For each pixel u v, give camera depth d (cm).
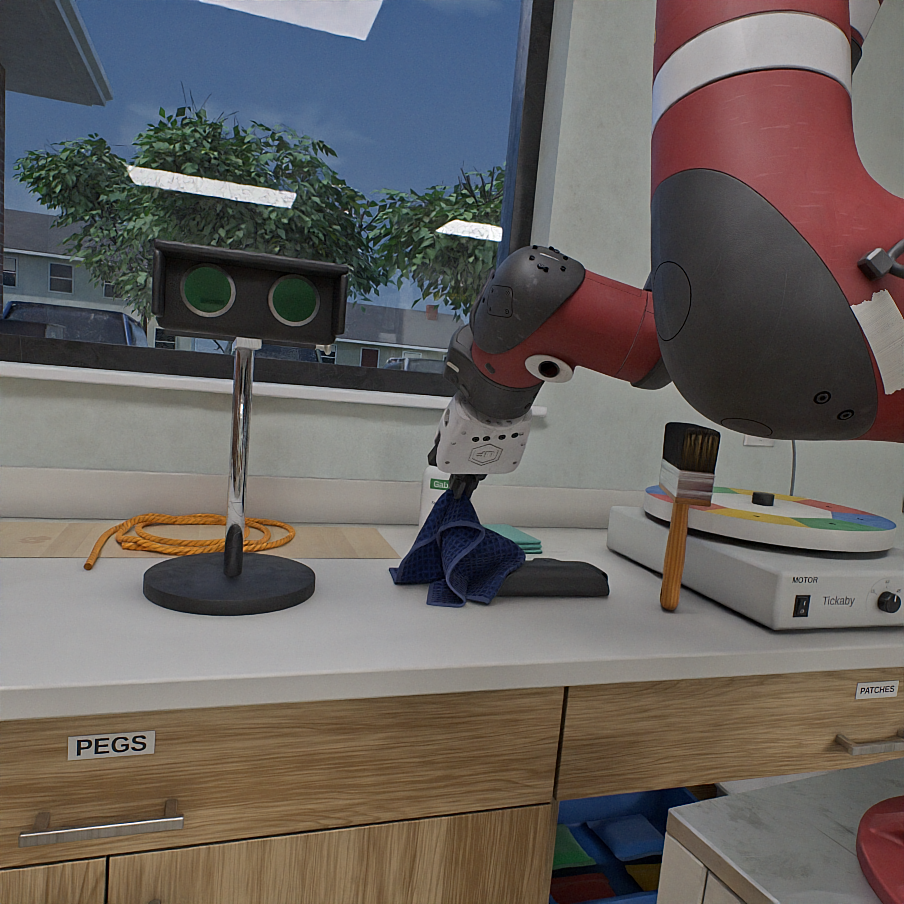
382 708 69.9
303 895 70.1
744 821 44.8
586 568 93.9
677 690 80.9
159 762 64.0
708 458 82.6
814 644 83.9
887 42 149.4
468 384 73.0
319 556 102.5
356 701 69.0
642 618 87.7
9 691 56.6
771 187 34.7
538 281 61.1
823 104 35.7
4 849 61.0
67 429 111.8
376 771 70.7
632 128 134.3
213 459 119.2
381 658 68.4
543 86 136.6
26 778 60.7
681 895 44.2
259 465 121.7
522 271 61.5
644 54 133.0
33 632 67.4
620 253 137.2
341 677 65.0
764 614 86.8
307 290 68.7
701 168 36.8
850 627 91.8
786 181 34.6
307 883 70.0
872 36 148.1
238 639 70.0
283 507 121.9
